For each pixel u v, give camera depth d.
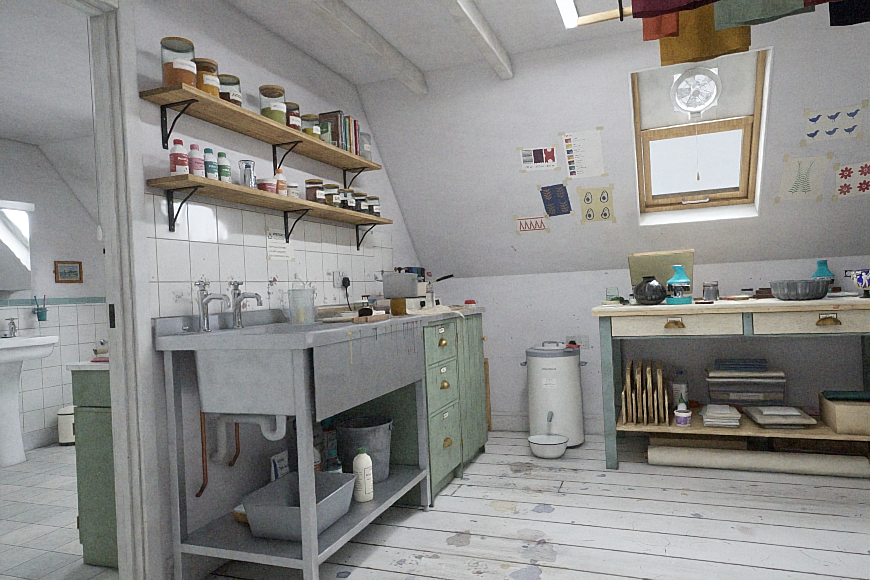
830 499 2.633
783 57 2.824
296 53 2.906
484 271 4.176
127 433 1.944
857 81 2.817
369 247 3.526
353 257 3.336
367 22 2.674
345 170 3.287
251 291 2.494
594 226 3.704
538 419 3.660
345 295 3.233
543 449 3.390
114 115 1.942
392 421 2.588
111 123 1.939
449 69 3.259
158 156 2.073
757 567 2.048
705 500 2.679
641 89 3.225
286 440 2.694
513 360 4.146
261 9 2.512
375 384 2.209
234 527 2.105
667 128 3.312
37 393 4.344
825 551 2.146
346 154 2.944
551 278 4.037
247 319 2.421
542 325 4.067
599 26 2.834
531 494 2.856
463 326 3.267
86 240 4.770
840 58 2.771
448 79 3.299
